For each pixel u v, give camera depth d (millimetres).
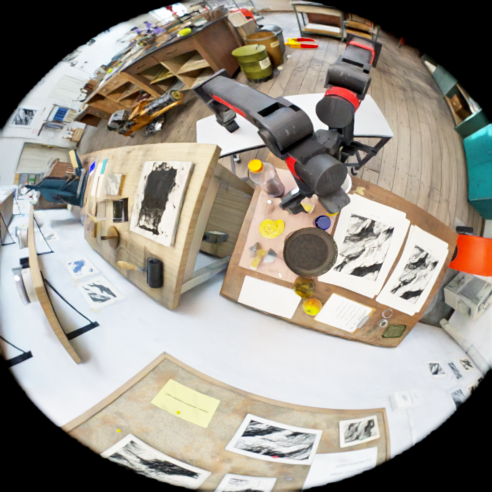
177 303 533
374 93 700
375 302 521
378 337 523
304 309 566
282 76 934
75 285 389
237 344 469
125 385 178
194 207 427
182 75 887
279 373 372
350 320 557
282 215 591
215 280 893
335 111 158
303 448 94
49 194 540
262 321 638
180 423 141
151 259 468
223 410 208
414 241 439
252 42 521
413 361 379
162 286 506
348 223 521
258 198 608
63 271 407
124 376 209
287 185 567
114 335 312
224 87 181
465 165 464
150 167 433
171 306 509
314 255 449
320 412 212
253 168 337
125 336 331
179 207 423
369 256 511
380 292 511
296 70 869
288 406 236
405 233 452
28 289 118
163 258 484
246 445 111
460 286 569
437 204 751
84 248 651
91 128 2146
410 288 459
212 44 472
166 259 480
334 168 178
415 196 831
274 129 165
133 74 648
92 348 228
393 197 451
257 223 622
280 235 603
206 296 708
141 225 471
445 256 380
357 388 296
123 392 158
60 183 600
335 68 103
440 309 793
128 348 297
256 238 632
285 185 570
